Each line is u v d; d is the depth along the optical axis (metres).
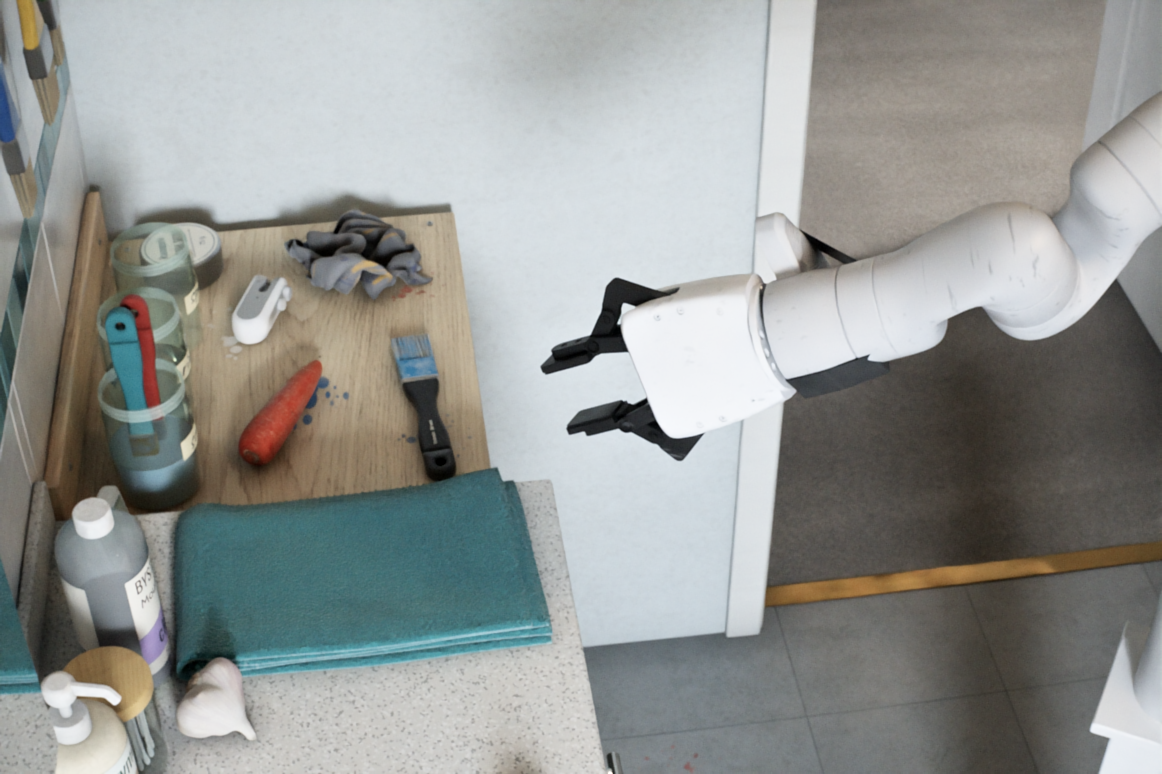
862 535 2.813
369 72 1.990
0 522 1.424
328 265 1.908
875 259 1.184
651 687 2.570
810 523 2.834
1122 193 1.106
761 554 2.541
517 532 1.572
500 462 2.382
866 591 2.713
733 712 2.532
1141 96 3.168
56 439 1.660
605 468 2.414
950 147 3.712
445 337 1.896
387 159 2.065
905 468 2.935
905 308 1.155
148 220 2.069
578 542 2.495
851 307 1.173
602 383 2.321
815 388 1.221
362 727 1.421
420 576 1.526
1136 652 1.583
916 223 3.490
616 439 2.385
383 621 1.481
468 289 2.198
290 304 1.941
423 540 1.560
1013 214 1.116
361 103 2.013
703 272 2.231
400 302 1.944
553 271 2.199
